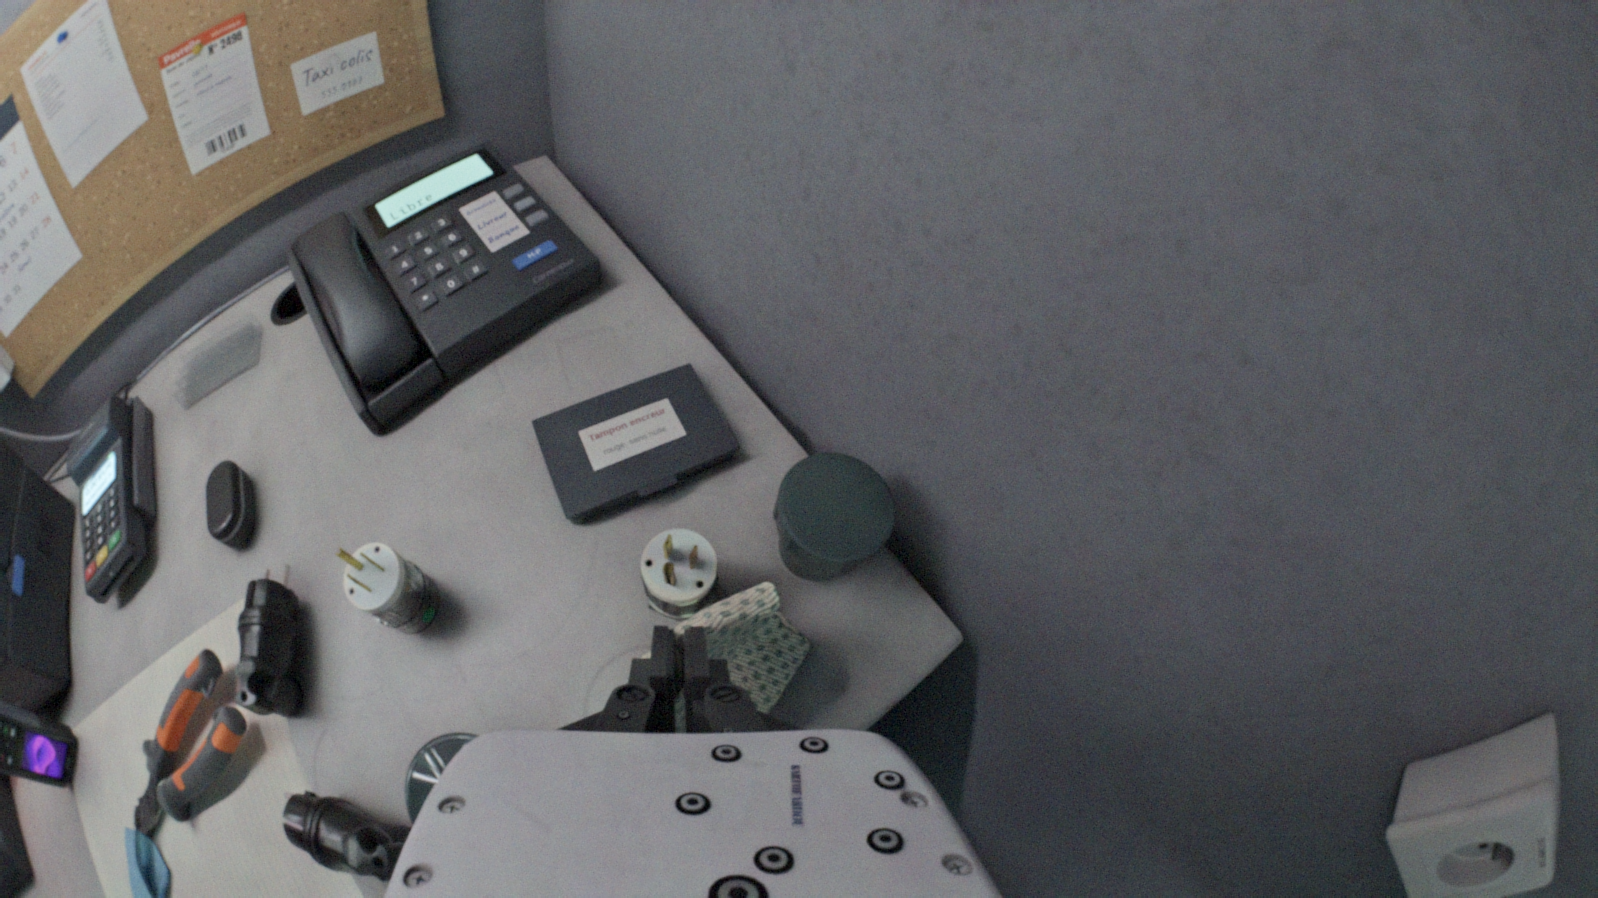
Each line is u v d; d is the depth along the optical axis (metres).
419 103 0.347
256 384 0.284
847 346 0.288
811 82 0.205
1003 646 0.304
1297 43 0.064
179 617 0.183
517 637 0.251
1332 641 0.123
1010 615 0.285
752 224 0.299
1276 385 0.119
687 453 0.312
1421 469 0.082
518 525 0.283
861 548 0.249
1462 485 0.069
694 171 0.317
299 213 0.336
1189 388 0.146
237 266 0.310
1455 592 0.074
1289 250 0.098
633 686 0.133
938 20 0.143
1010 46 0.131
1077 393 0.186
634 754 0.090
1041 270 0.173
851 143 0.209
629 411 0.319
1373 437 0.095
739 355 0.396
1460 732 0.068
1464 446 0.066
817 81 0.202
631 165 0.383
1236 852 0.190
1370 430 0.095
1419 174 0.053
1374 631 0.106
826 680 0.272
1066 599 0.241
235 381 0.279
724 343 0.407
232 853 0.125
